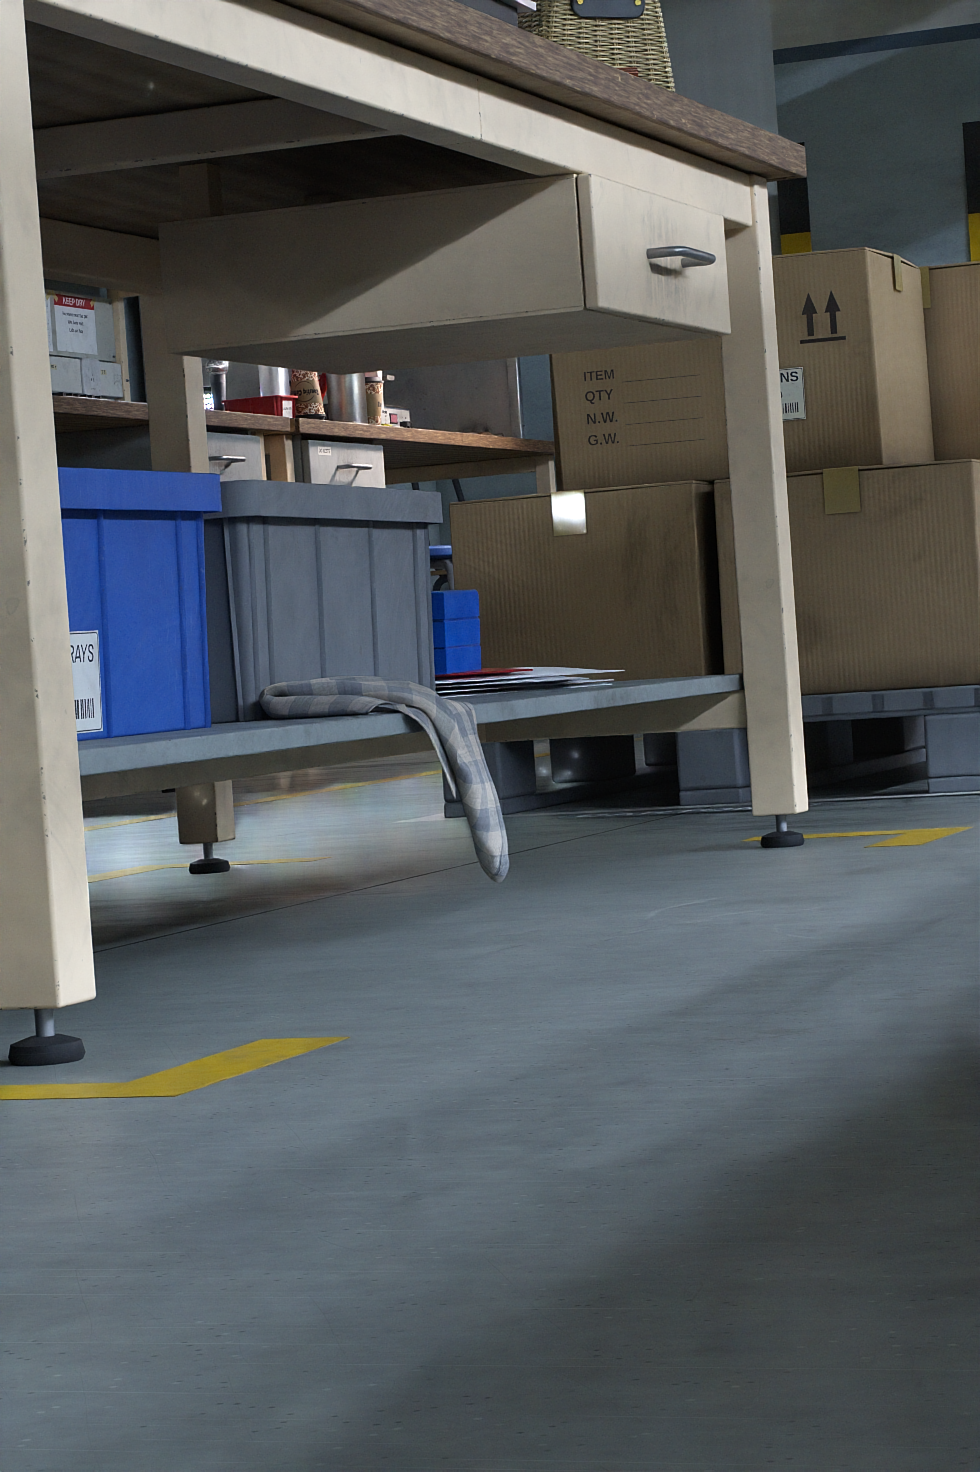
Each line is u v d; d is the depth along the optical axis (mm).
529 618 4762
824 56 5776
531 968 2524
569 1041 2051
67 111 2959
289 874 3811
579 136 3139
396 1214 1467
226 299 3261
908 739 5466
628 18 3555
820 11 5774
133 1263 1392
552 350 3552
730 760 4643
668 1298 1241
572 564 4735
